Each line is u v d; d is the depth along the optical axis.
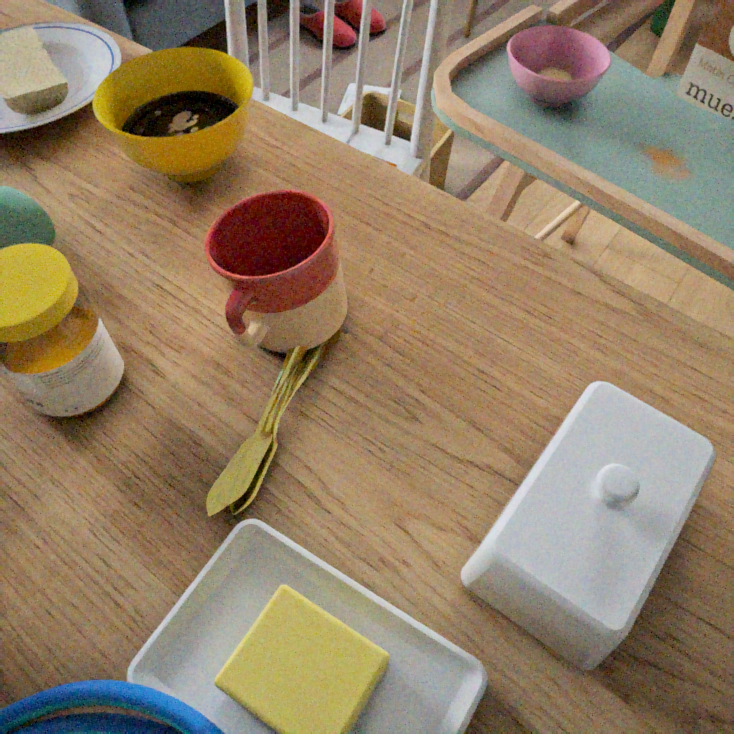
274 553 0.383
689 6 0.927
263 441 0.422
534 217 1.623
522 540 0.337
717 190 0.564
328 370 0.465
